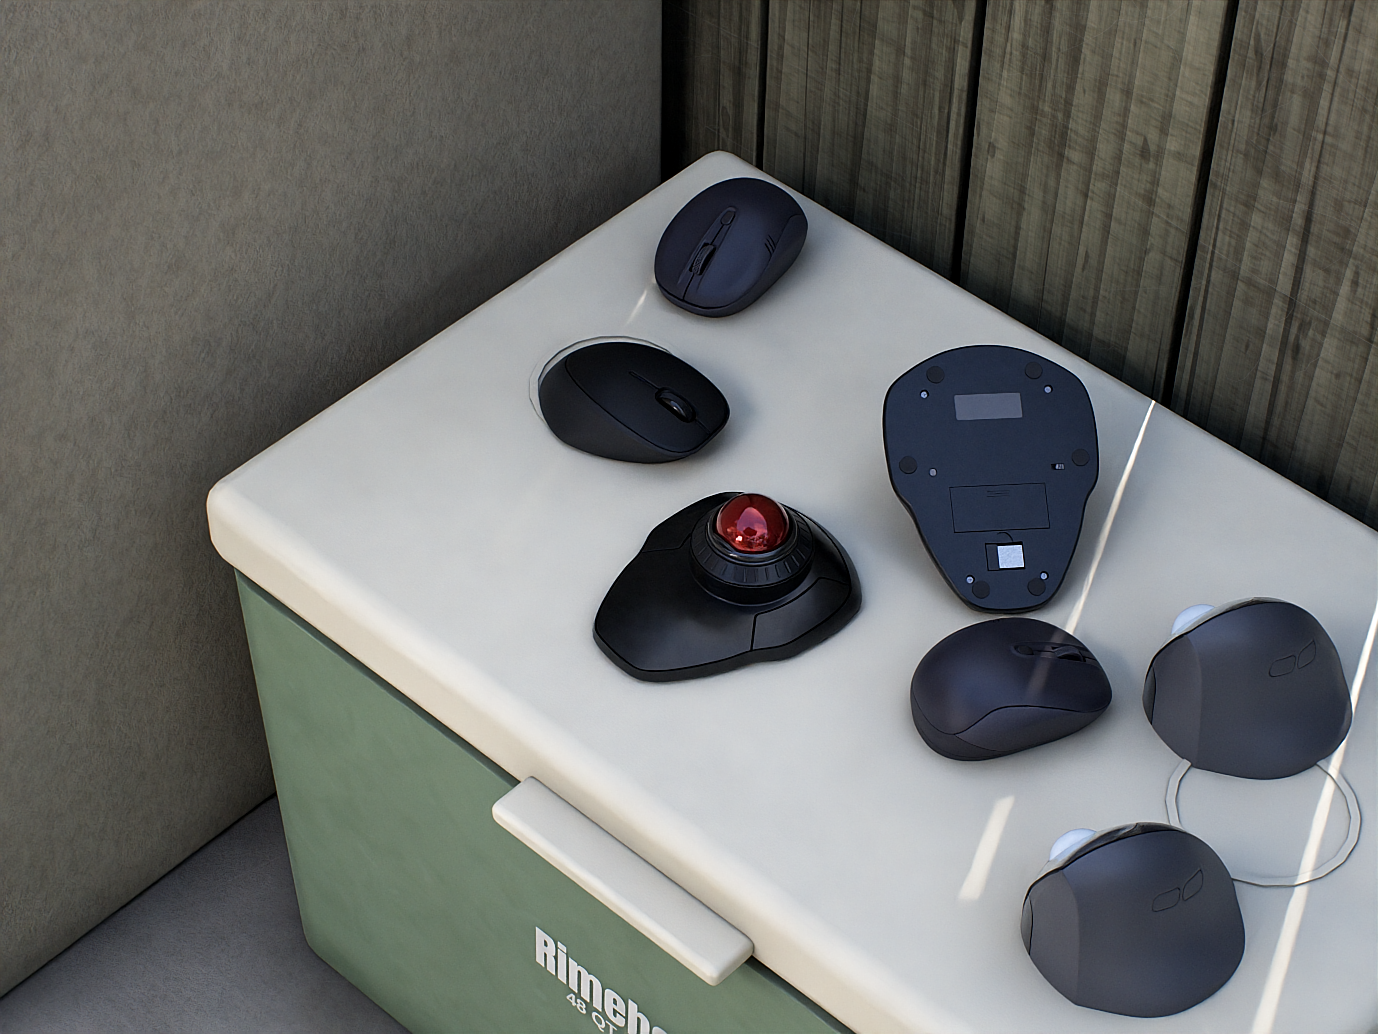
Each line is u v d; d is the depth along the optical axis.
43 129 1.384
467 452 1.505
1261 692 1.344
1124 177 1.555
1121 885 1.236
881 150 1.676
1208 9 1.453
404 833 1.542
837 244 1.620
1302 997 1.281
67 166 1.408
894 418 1.446
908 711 1.390
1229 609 1.333
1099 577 1.451
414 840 1.538
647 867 1.360
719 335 1.568
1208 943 1.279
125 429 1.536
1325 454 1.560
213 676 1.704
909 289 1.595
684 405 1.493
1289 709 1.357
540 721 1.384
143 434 1.549
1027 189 1.611
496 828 1.461
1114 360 1.636
